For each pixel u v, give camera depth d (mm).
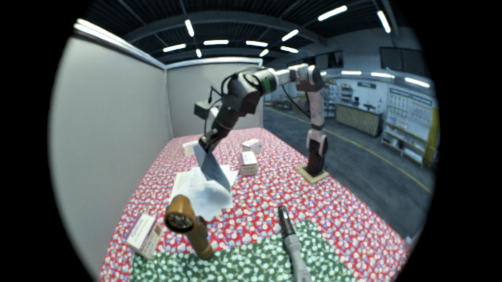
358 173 1477
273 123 4812
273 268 188
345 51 5038
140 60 458
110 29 1790
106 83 221
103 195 183
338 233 224
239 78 261
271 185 481
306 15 4209
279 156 702
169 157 716
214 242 262
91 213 100
